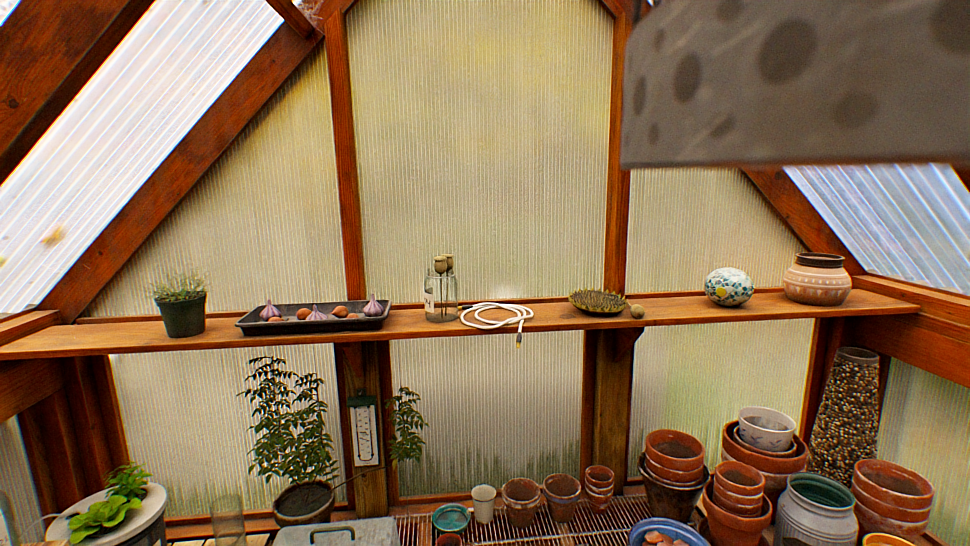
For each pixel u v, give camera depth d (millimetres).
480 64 1237
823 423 1364
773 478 1268
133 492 1200
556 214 1344
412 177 1280
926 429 1310
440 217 1311
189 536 1360
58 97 622
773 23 96
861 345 1423
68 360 1219
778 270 1455
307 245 1288
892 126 81
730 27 105
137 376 1315
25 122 614
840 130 87
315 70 1199
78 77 624
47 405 1200
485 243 1340
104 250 1219
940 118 76
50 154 843
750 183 1387
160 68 937
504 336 1405
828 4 87
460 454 1473
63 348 1035
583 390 1454
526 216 1336
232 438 1382
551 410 1474
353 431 1331
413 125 1252
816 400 1548
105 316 1267
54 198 973
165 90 977
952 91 74
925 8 75
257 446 1286
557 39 1245
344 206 1211
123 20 613
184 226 1244
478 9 1209
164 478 1386
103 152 976
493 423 1462
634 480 1540
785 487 1271
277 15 1146
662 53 130
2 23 589
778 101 96
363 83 1217
